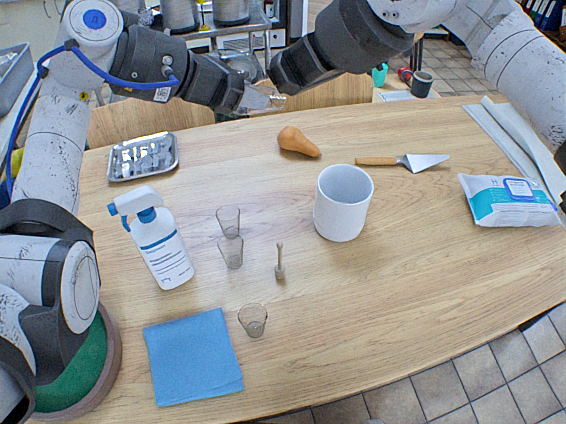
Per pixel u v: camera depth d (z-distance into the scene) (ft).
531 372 3.925
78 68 1.046
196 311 2.142
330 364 1.931
